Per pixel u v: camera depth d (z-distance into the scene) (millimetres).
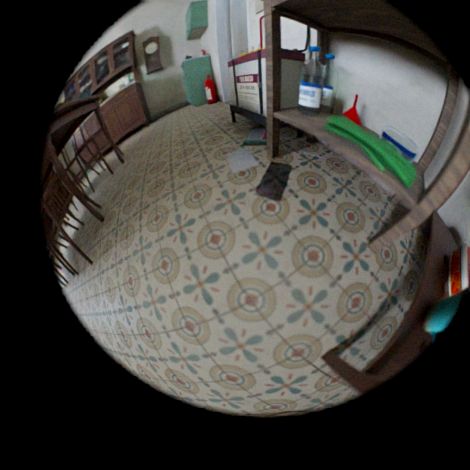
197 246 338
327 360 90
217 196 461
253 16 349
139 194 477
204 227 380
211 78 1461
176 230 368
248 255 327
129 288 194
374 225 356
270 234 366
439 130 110
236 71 570
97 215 302
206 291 254
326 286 258
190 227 378
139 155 773
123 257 263
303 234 362
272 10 117
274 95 381
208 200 450
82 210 360
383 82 238
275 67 301
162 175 560
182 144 767
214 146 701
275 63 290
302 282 273
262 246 343
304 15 138
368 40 143
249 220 399
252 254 329
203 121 1056
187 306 216
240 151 648
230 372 86
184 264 297
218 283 272
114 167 732
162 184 515
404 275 209
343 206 418
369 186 477
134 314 134
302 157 604
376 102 319
